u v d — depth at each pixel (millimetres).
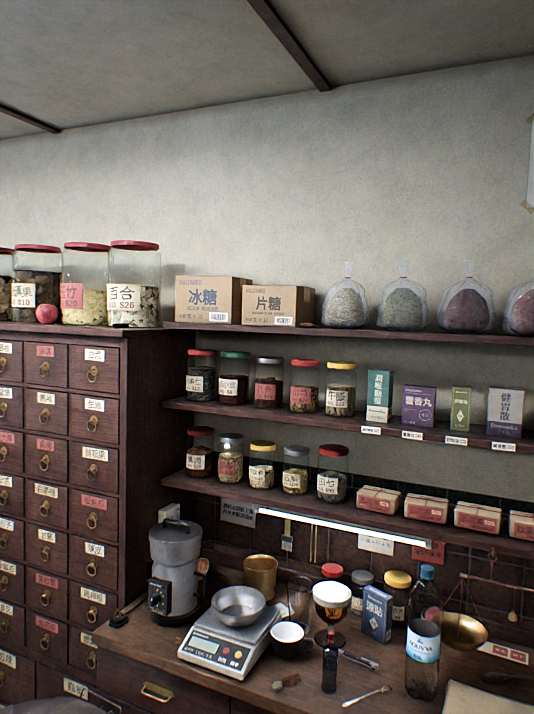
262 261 1850
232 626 1489
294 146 1773
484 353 1561
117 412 1654
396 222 1646
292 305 1605
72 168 2194
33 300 1955
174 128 1970
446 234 1586
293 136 1773
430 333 1411
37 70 1654
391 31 1364
